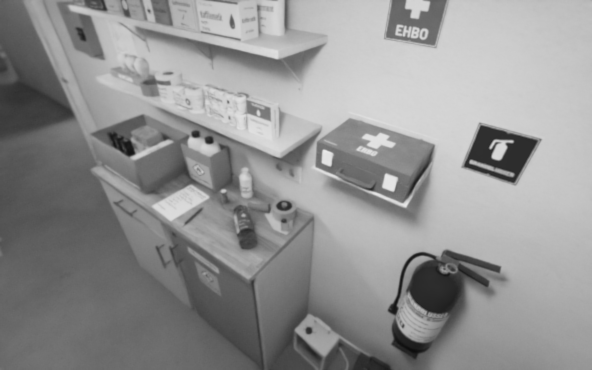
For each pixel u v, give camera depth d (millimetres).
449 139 867
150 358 1708
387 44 839
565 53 636
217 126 1081
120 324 1857
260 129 1012
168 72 1223
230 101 1022
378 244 1239
